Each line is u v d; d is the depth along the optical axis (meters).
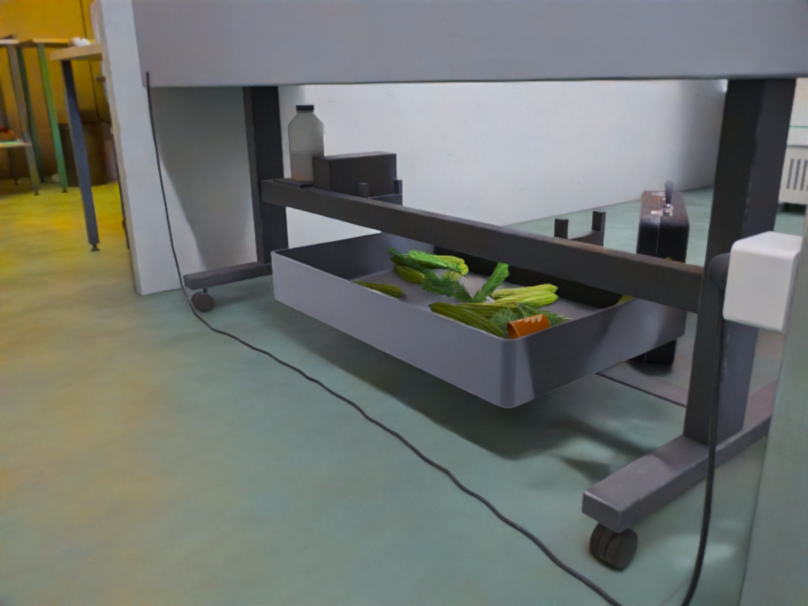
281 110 2.272
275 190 1.904
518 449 1.206
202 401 1.410
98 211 3.592
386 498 1.071
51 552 0.959
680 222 1.429
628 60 0.714
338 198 1.656
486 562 0.925
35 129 4.631
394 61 1.014
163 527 1.009
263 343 1.721
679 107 3.713
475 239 1.303
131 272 2.400
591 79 0.756
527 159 3.065
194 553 0.952
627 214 3.277
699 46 0.653
